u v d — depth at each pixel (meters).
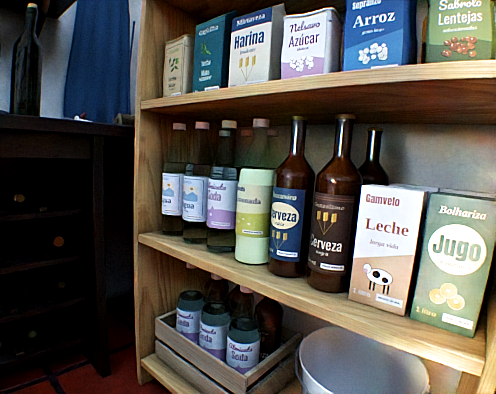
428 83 0.359
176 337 0.797
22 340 0.857
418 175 0.697
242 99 0.563
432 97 0.426
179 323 0.843
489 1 0.331
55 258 0.840
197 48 0.692
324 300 0.486
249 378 0.650
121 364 0.968
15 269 0.752
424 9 0.651
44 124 0.662
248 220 0.614
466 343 0.364
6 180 0.887
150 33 0.755
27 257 0.822
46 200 0.978
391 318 0.433
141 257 0.832
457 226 0.385
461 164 0.635
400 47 0.413
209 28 0.662
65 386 0.829
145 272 0.849
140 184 0.800
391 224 0.443
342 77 0.418
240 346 0.698
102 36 1.170
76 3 1.112
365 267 0.472
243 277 0.569
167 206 0.796
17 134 0.658
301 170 0.545
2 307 0.783
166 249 0.730
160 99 0.707
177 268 0.939
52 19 1.056
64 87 1.143
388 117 0.641
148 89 0.778
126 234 1.457
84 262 0.894
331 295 0.506
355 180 0.487
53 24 1.063
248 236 0.618
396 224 0.438
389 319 0.430
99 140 0.801
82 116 0.910
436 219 0.403
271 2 0.753
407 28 0.408
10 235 1.011
